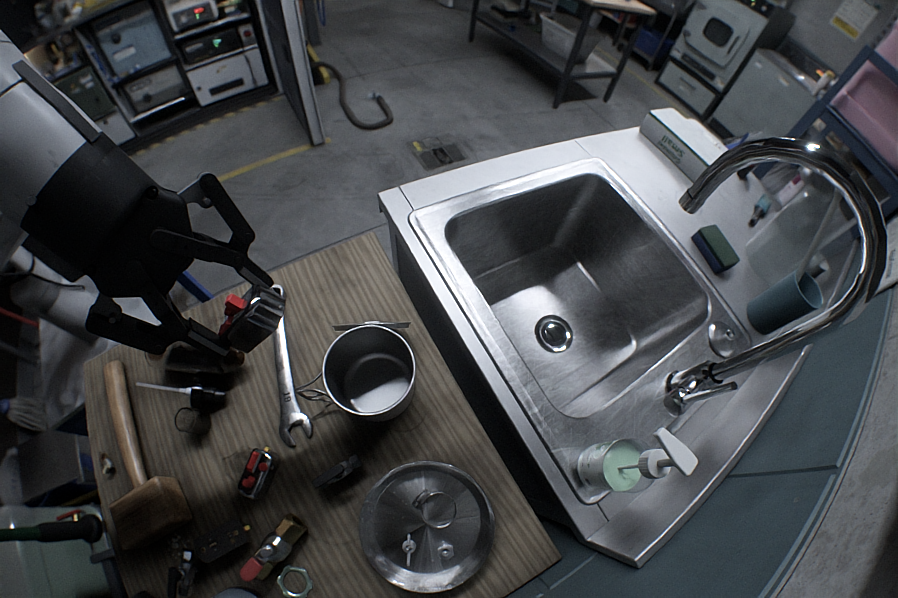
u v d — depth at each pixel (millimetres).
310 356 430
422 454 393
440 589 289
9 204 85
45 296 359
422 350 455
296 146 1812
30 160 84
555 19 3519
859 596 79
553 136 2129
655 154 727
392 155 1845
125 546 235
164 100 1752
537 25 2495
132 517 254
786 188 917
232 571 287
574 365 695
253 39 1784
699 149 665
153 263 170
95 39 1124
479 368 434
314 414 396
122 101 1559
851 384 242
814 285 439
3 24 639
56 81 1106
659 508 308
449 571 318
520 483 538
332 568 313
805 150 192
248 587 277
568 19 2213
